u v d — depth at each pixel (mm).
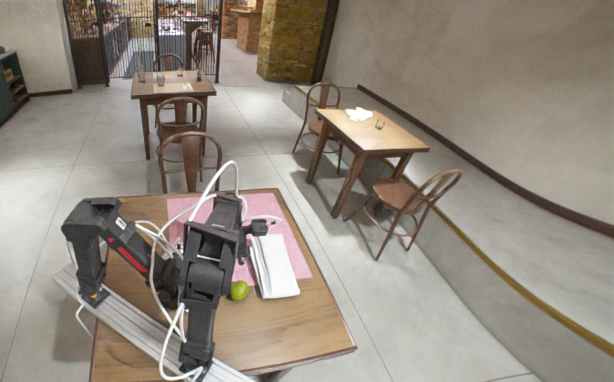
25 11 3576
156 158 2874
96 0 3861
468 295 1497
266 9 4865
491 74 2083
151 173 2655
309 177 2550
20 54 3971
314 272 930
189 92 2389
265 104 4259
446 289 1626
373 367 1263
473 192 1959
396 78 3298
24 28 3731
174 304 634
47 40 3928
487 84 2127
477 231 1584
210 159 2887
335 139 2438
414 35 2869
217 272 438
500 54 1999
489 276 1368
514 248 1455
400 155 1875
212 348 582
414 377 1198
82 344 1356
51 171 2641
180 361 598
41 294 1576
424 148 1760
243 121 3692
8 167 2684
